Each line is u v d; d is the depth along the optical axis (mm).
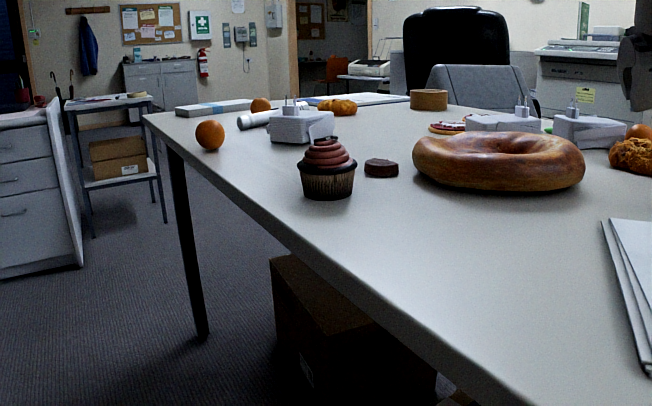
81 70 5601
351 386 1038
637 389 189
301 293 1133
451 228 391
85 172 2381
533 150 536
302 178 473
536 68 2860
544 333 239
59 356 1304
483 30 1719
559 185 451
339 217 423
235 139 810
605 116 2008
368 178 546
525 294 281
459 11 1758
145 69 5768
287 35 6344
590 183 512
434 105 1128
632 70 534
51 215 1783
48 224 1785
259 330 1475
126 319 1523
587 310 258
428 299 281
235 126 954
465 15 1743
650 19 470
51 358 1292
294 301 1150
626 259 297
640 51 496
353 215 427
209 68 6645
